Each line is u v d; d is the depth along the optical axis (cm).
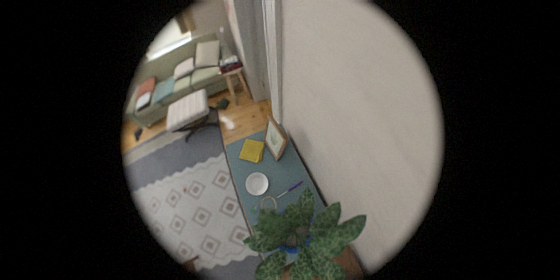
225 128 161.4
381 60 12.8
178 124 119.3
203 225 105.1
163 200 113.0
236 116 170.5
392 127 15.2
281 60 43.4
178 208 110.8
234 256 92.6
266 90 166.4
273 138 57.3
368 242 29.1
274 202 53.5
